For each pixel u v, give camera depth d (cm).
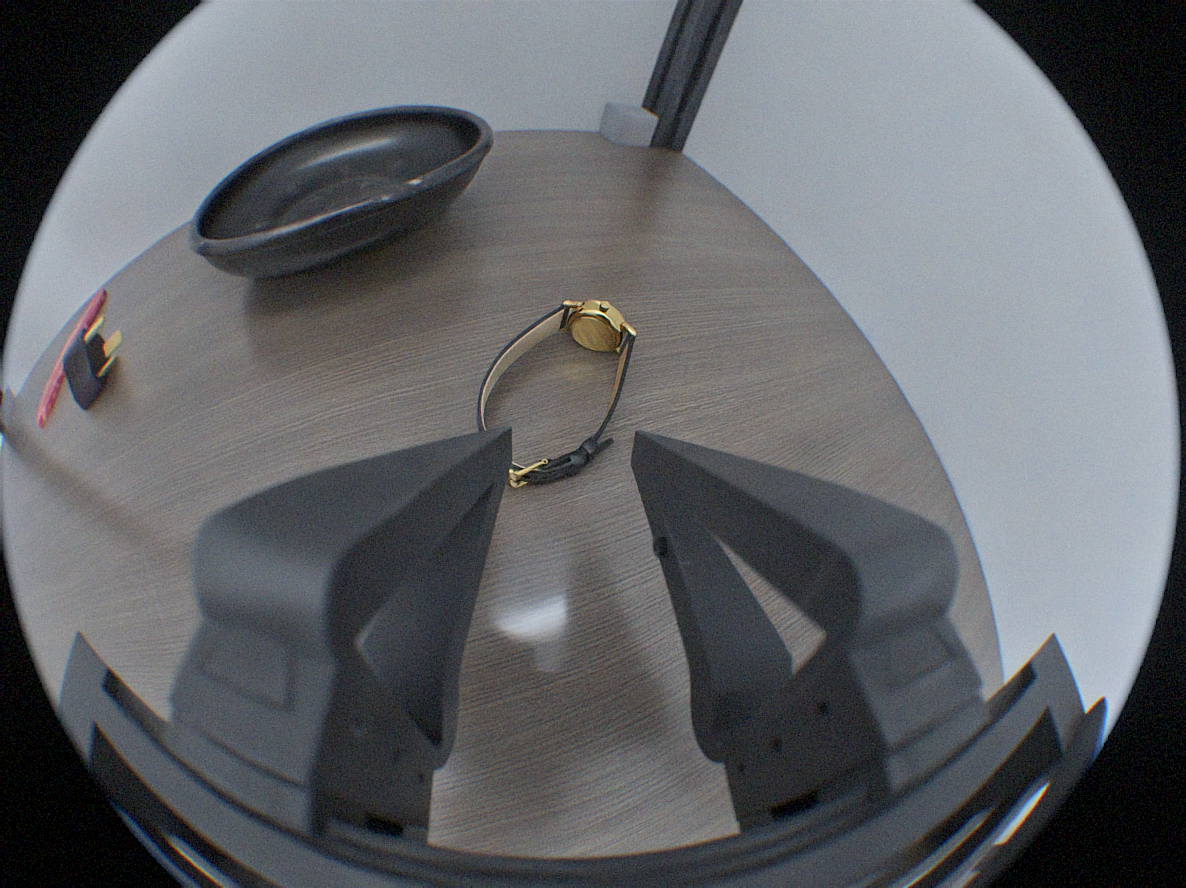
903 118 11.9
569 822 8.4
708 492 6.2
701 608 6.7
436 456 6.2
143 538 8.3
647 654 11.5
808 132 19.4
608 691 10.8
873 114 13.8
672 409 16.0
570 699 10.5
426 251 17.7
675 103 26.1
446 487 5.5
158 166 9.4
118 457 8.9
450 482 5.6
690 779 9.6
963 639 13.7
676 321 18.5
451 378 14.6
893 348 21.0
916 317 18.5
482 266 17.8
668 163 29.3
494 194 21.2
